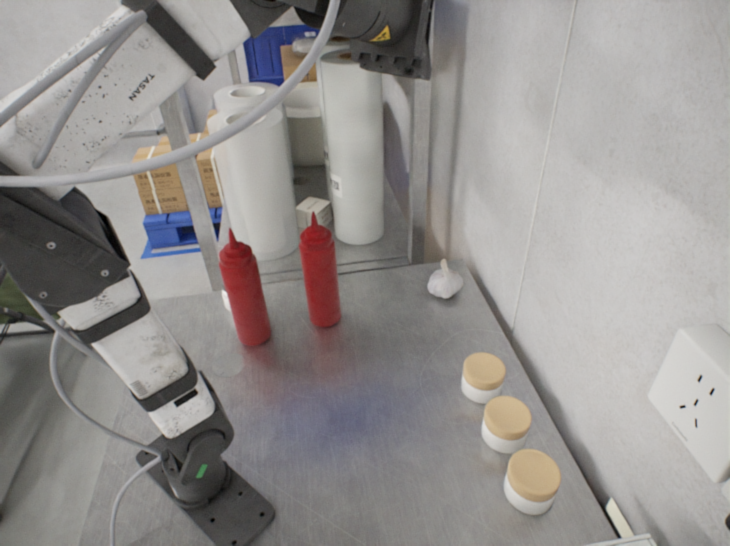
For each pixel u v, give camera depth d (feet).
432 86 3.654
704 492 1.463
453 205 3.515
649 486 1.715
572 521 1.877
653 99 1.459
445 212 3.735
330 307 2.686
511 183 2.509
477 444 2.148
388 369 2.504
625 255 1.678
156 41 1.097
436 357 2.556
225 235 3.995
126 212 8.903
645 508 1.755
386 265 3.606
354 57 1.663
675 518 1.605
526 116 2.259
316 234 2.447
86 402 5.532
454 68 3.131
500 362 2.318
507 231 2.636
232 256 2.359
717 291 1.318
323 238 2.471
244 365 2.561
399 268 3.172
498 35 2.441
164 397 1.590
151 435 2.250
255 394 2.412
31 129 1.045
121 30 1.013
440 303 2.889
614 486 1.933
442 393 2.372
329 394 2.394
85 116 1.097
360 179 3.472
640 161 1.547
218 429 1.780
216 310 2.917
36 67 9.149
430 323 2.759
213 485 1.927
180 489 1.874
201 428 1.722
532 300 2.438
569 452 2.104
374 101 3.206
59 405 5.515
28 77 9.223
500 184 2.647
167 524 1.927
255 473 2.081
